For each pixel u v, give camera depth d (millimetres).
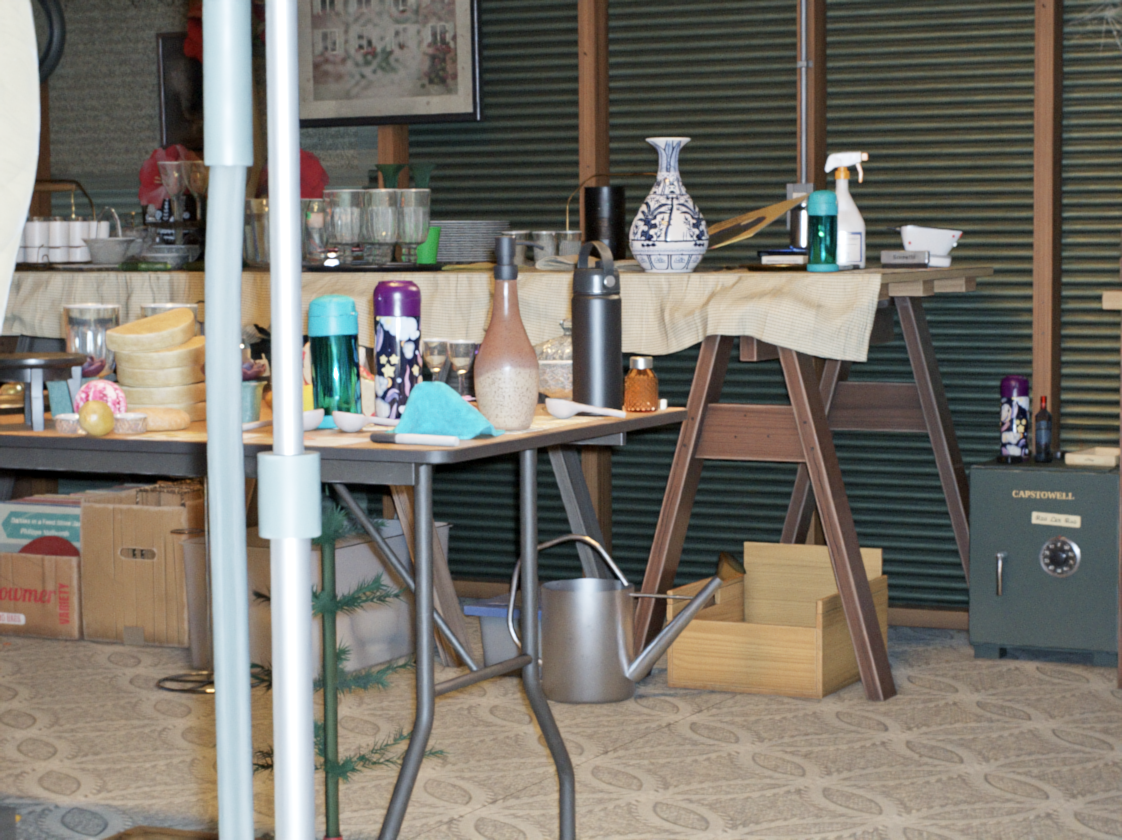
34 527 6464
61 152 7587
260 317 6099
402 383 3512
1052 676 5712
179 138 7272
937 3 6370
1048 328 6209
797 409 5467
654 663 5455
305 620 1564
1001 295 6350
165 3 7384
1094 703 5391
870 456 6531
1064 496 5807
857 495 6556
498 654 5759
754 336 5483
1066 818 4364
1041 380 6226
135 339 3598
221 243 1561
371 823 4369
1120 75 6182
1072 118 6240
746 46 6602
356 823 4370
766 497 6671
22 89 1956
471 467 7049
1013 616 5882
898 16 6418
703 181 6678
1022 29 6275
